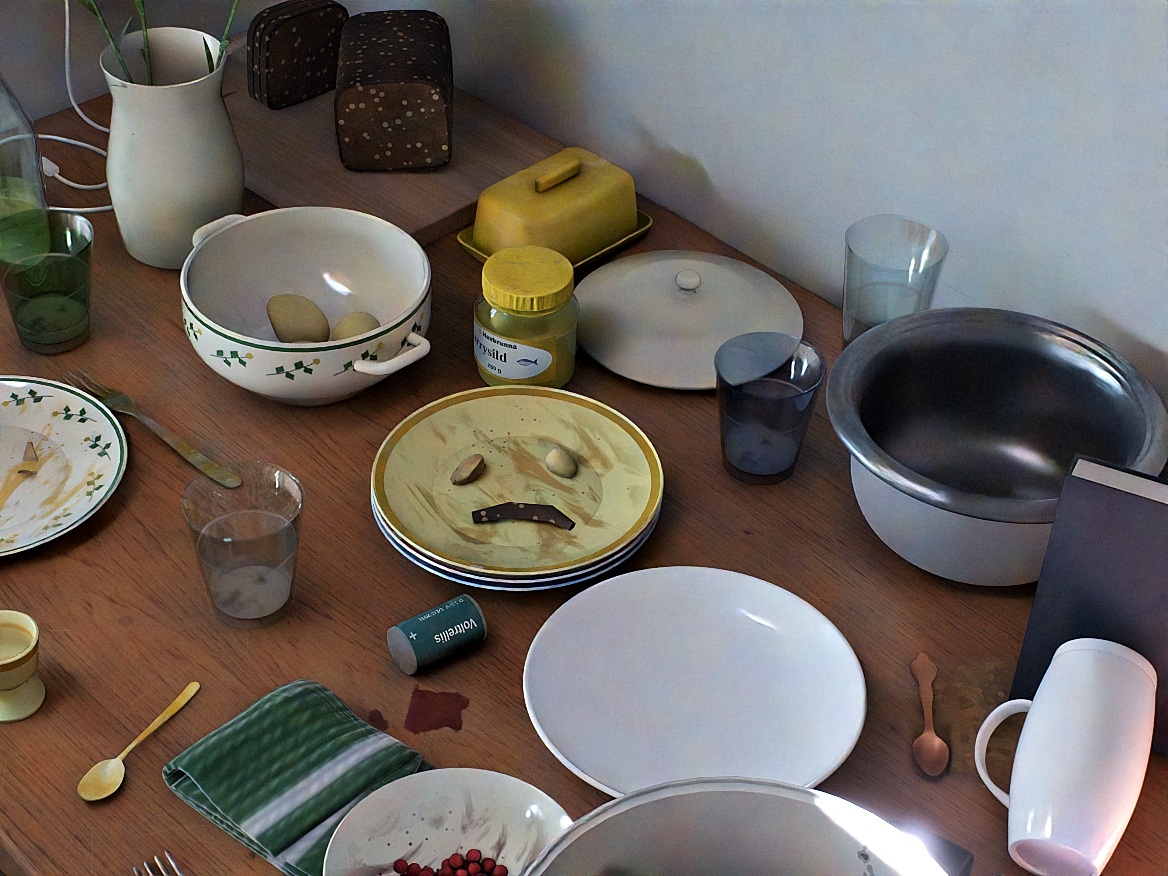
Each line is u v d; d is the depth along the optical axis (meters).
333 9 1.863
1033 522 1.335
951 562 1.400
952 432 1.547
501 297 1.536
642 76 1.795
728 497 1.505
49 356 1.607
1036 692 1.272
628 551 1.427
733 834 1.038
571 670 1.334
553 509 1.441
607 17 1.796
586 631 1.356
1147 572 1.256
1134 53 1.410
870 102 1.610
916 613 1.416
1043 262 1.549
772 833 1.034
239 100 1.890
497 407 1.532
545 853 0.982
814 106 1.657
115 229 1.750
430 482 1.473
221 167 1.662
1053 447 1.526
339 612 1.395
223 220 1.634
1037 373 1.510
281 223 1.634
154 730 1.297
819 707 1.318
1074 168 1.490
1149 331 1.503
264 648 1.365
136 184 1.648
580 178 1.731
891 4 1.551
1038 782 1.214
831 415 1.411
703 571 1.384
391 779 1.262
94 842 1.231
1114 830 1.207
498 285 1.538
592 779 1.233
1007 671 1.375
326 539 1.452
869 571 1.448
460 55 1.977
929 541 1.396
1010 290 1.586
